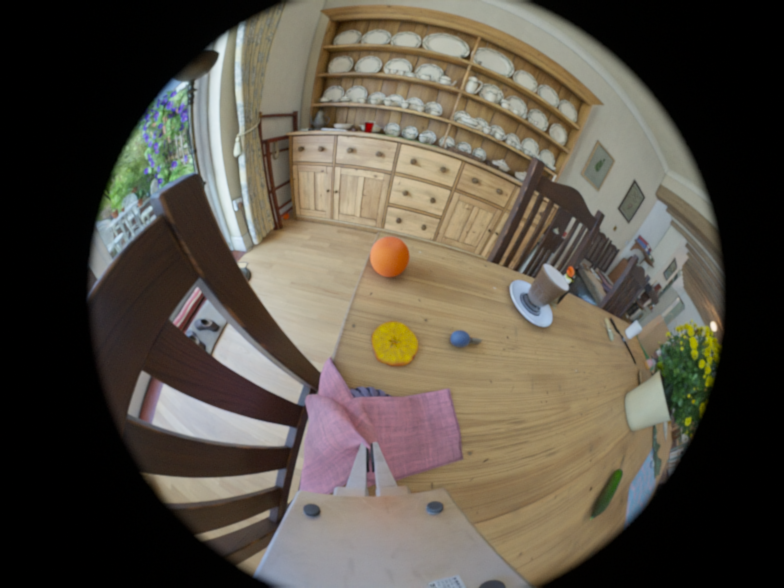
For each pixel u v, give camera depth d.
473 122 1.080
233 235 1.145
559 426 0.220
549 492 0.132
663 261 1.158
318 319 1.078
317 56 0.620
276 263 1.275
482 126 1.181
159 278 0.052
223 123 0.453
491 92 0.823
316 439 0.145
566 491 0.124
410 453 0.171
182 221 0.061
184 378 0.073
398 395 0.229
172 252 0.061
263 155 0.964
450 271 0.428
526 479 0.156
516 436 0.208
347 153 1.209
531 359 0.314
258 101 0.531
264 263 1.243
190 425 0.377
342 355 0.247
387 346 0.269
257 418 0.169
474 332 0.328
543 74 0.544
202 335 0.719
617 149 0.757
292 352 0.249
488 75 0.741
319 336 1.010
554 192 0.407
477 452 0.189
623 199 1.165
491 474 0.166
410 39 0.540
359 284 0.339
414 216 1.645
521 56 0.464
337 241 1.610
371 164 1.288
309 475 0.128
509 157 1.374
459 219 1.625
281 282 1.176
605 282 1.790
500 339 0.330
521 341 0.339
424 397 0.232
